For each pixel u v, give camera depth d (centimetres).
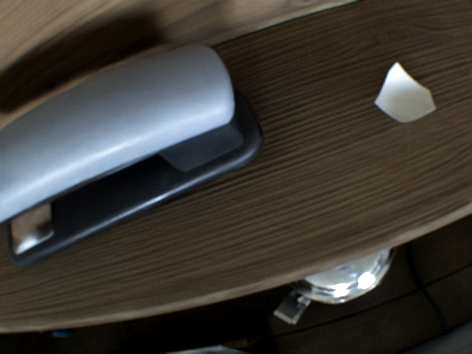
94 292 13.6
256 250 12.3
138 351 36.4
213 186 13.7
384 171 12.0
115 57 15.4
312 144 13.2
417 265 33.5
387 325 32.2
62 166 9.7
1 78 13.6
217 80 10.3
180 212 13.7
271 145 13.6
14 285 15.1
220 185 13.6
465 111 11.7
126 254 13.8
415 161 11.7
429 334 30.2
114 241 14.1
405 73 12.6
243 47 15.9
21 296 14.7
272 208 12.7
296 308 21.5
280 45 15.3
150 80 10.3
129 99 10.1
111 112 9.9
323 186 12.5
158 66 10.6
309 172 12.8
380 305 33.4
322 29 15.0
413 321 31.4
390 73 12.7
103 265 13.9
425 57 13.0
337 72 14.0
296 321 23.9
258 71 15.1
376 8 14.7
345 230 11.7
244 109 13.6
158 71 10.5
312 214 12.2
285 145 13.5
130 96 10.1
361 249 11.3
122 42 14.6
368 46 14.0
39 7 11.1
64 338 42.3
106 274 13.7
